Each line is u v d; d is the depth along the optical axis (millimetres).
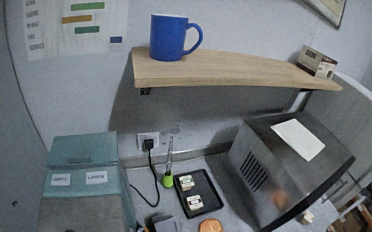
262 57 552
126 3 329
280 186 434
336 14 516
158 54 319
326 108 711
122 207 282
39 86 357
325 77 538
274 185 458
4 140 231
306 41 585
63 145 352
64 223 212
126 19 355
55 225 202
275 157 459
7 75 246
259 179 527
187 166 743
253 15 451
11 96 270
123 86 469
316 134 594
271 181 472
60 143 354
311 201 334
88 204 260
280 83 377
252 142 560
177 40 307
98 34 352
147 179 654
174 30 290
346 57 783
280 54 586
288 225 526
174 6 374
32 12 235
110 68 421
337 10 502
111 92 466
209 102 621
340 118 630
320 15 513
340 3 478
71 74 384
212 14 417
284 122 623
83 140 381
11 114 270
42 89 367
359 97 515
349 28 621
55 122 445
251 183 569
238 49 517
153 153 694
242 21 456
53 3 251
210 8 404
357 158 528
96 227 229
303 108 920
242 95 656
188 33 435
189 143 730
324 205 595
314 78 502
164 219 446
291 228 513
